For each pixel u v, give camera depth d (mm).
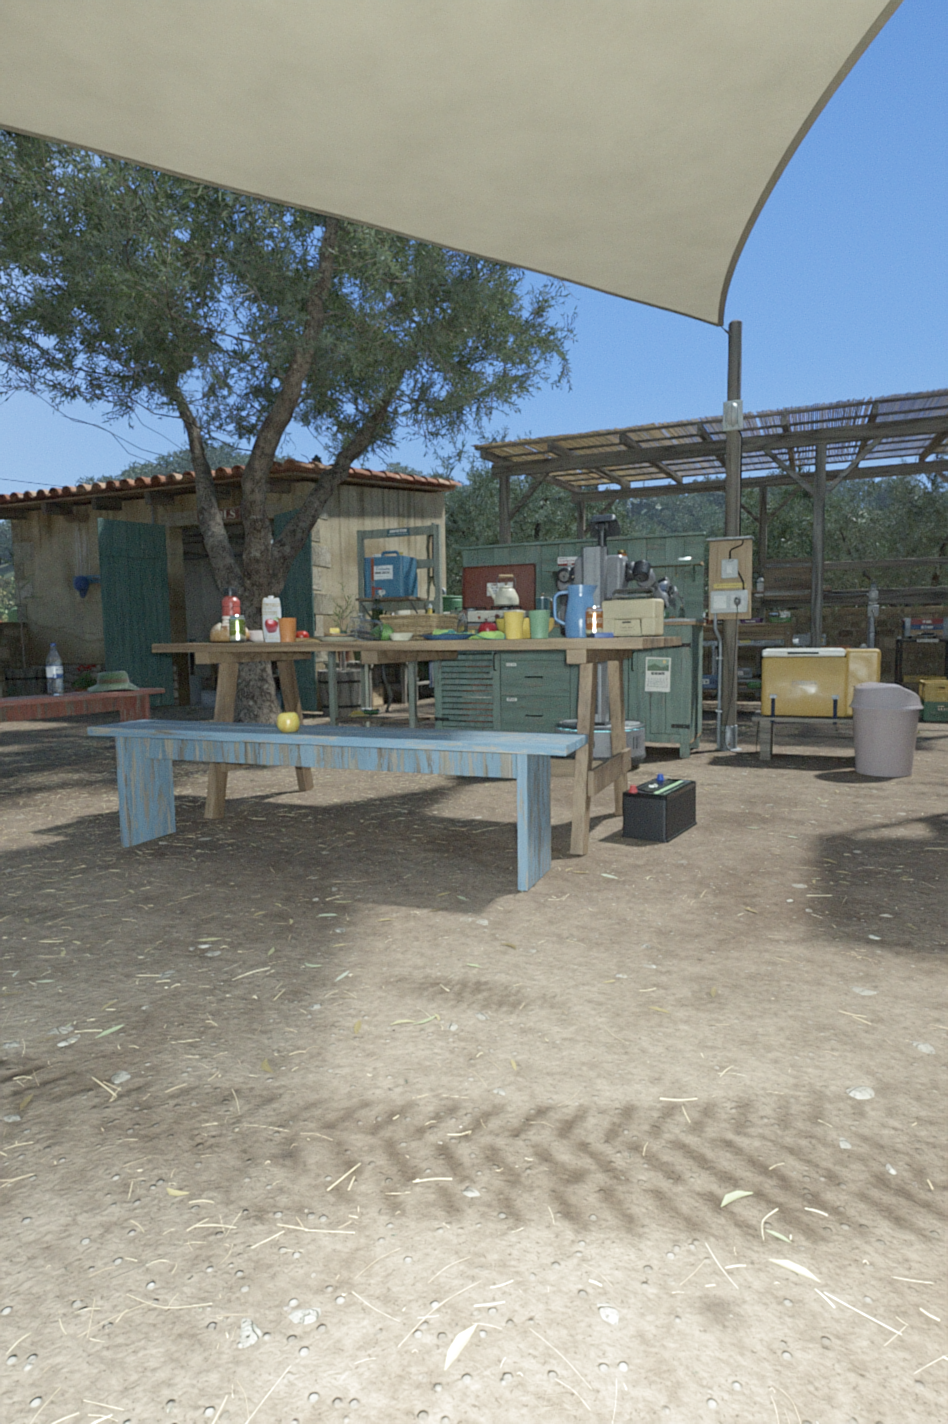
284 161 2880
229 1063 1433
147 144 2833
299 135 2698
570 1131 1222
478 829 3151
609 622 3193
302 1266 969
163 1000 1687
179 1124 1255
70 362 5859
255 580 6356
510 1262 969
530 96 2426
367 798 3803
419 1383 815
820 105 2473
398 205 3193
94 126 2743
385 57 2270
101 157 3874
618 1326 878
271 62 2323
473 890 2390
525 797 2348
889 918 2110
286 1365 837
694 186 2956
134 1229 1033
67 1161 1170
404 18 2114
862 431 6568
